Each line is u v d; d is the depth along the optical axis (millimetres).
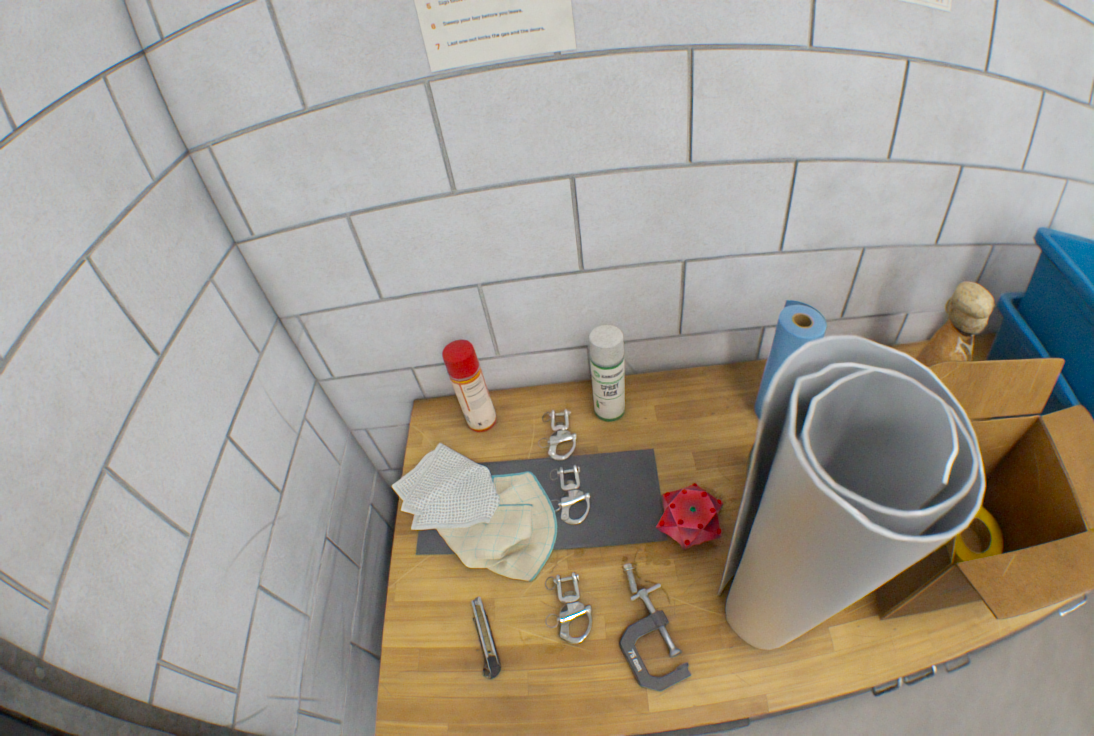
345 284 950
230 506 779
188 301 722
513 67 665
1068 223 798
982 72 597
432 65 654
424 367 1136
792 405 431
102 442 520
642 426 1066
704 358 1141
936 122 685
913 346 1095
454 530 948
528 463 1042
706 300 1012
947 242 881
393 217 848
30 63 345
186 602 624
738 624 724
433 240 889
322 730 895
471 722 720
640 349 1114
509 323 1046
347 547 1196
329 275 932
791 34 610
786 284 980
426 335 1062
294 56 620
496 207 845
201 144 701
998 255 895
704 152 771
